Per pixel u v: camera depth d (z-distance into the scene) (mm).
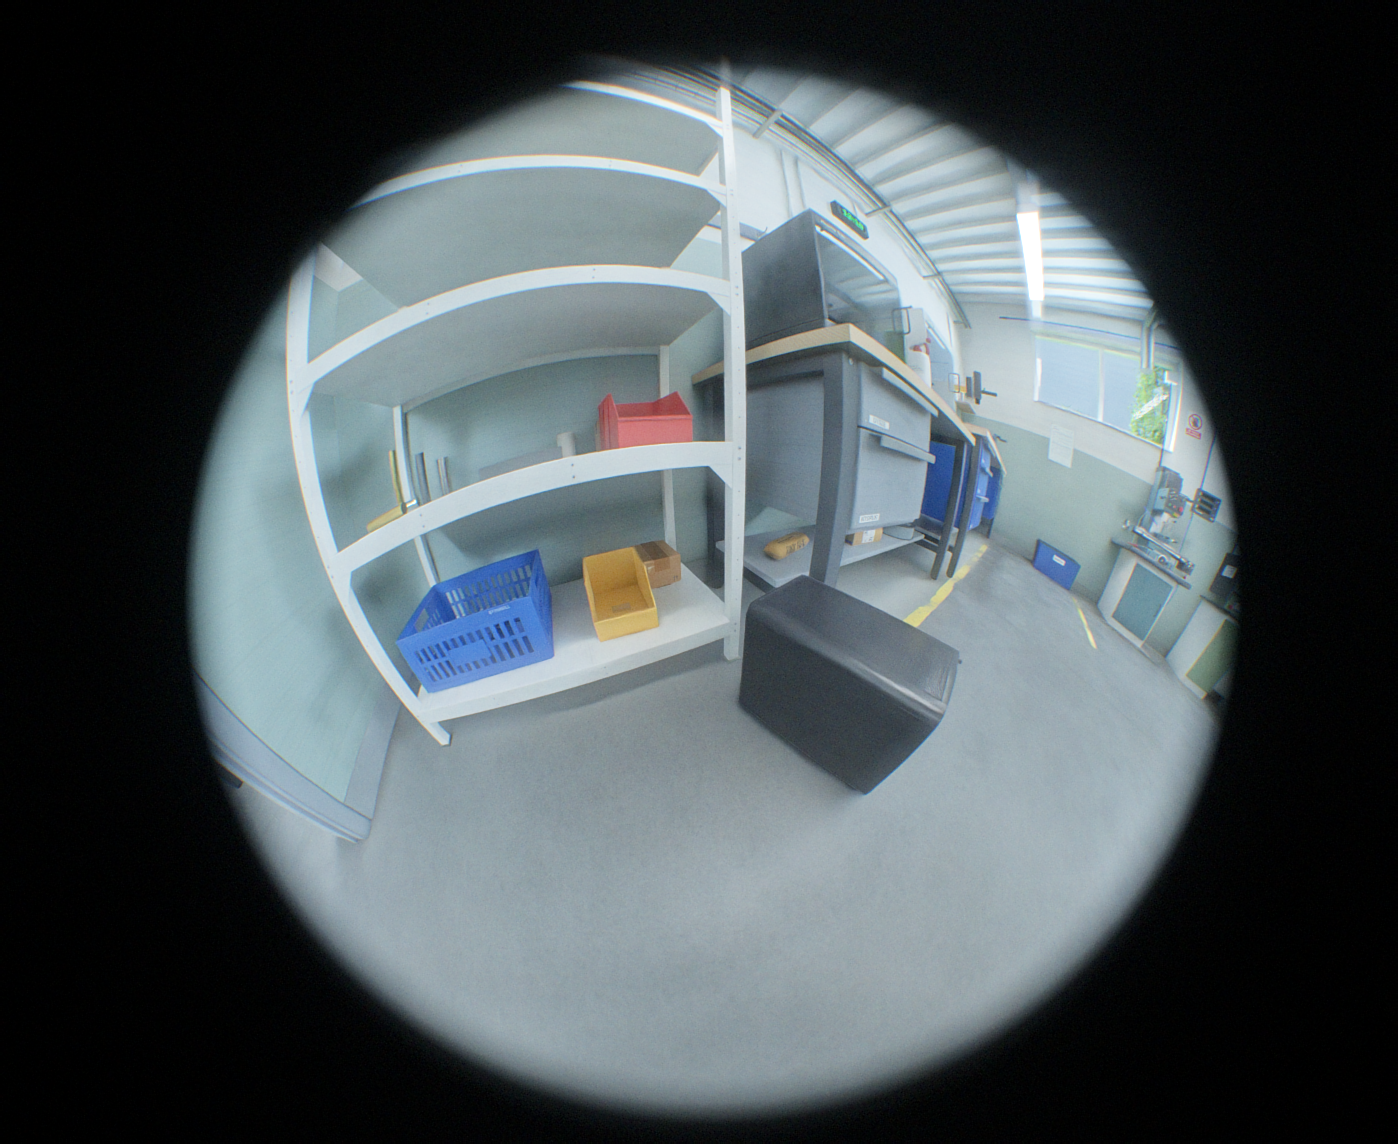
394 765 264
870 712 324
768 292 393
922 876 191
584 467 372
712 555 1020
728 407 445
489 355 330
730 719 590
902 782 389
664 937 171
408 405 288
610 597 774
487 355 325
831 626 405
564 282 177
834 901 210
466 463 516
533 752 467
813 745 444
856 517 519
